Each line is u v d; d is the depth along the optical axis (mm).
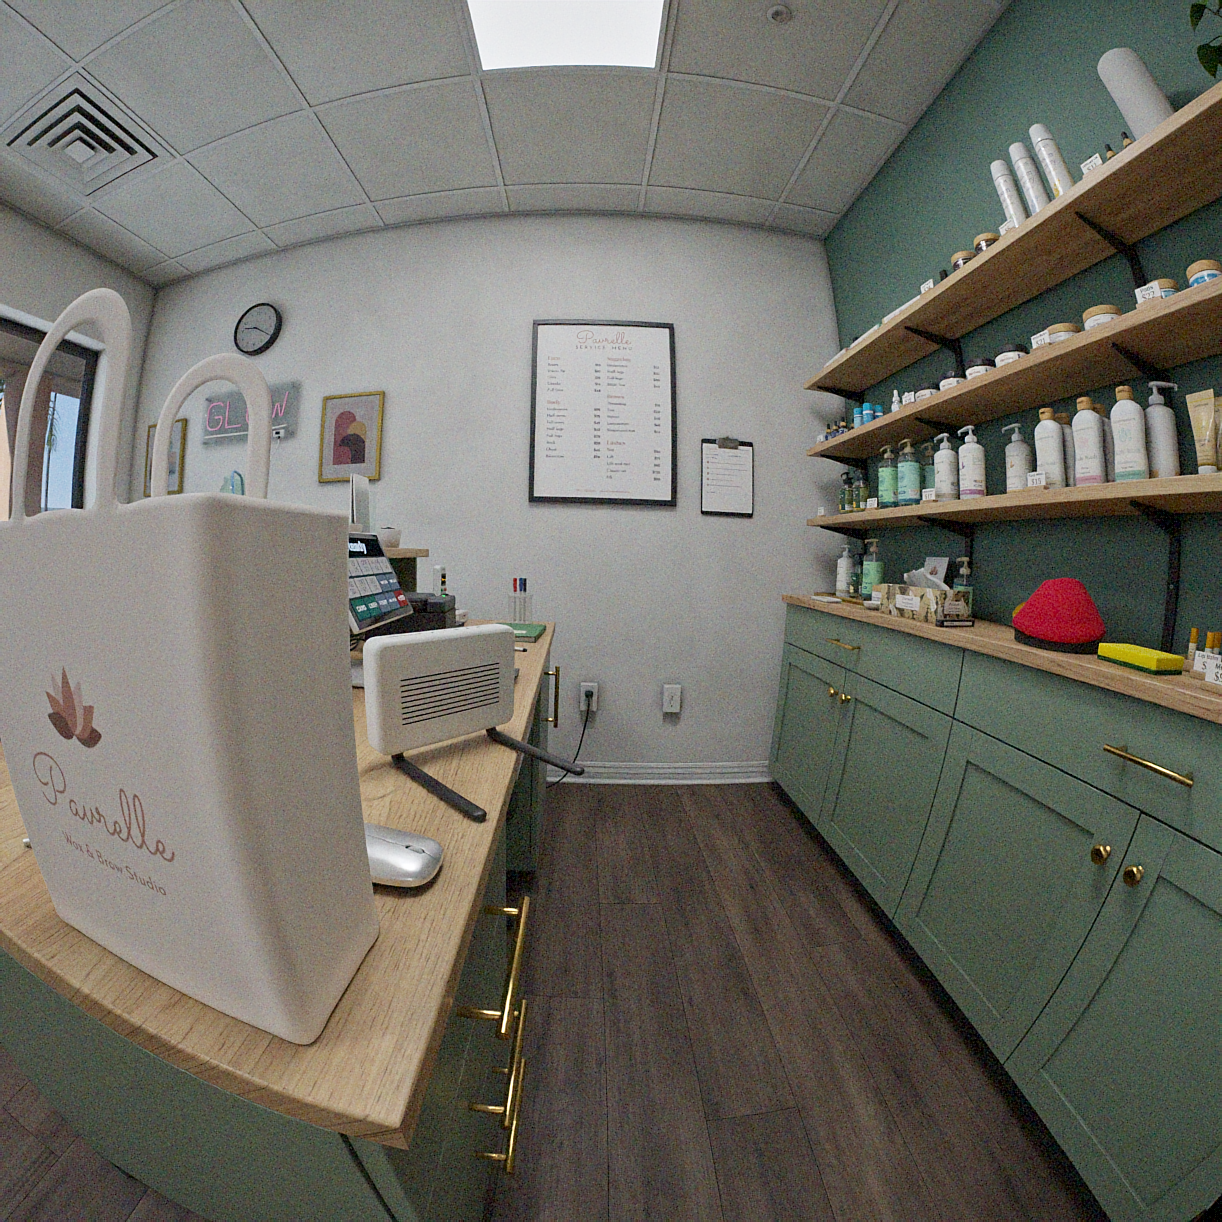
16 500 144
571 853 1462
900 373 1345
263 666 158
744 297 1762
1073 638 535
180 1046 129
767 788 1859
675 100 1065
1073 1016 285
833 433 1573
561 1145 494
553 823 1653
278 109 1012
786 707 1742
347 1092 132
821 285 1718
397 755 486
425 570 1986
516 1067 349
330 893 193
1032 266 578
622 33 807
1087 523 650
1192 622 376
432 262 1857
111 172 1014
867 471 1641
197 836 143
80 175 946
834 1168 353
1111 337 390
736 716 1935
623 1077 639
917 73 651
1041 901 459
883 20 519
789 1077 575
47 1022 152
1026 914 481
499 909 409
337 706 213
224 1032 146
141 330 1946
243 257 1898
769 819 1606
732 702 1931
